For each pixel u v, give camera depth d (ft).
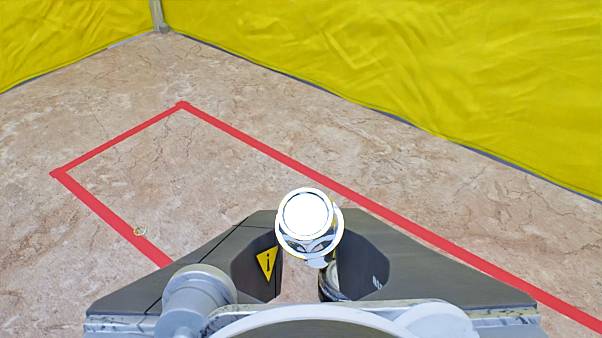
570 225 1.925
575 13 1.741
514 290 0.362
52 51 3.141
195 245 1.901
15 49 2.966
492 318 0.329
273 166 2.295
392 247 0.462
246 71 3.085
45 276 1.778
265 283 0.520
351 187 2.160
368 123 2.570
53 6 3.014
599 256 1.784
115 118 2.676
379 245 0.468
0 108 2.814
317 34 2.711
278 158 2.343
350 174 2.233
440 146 2.390
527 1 1.854
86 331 0.336
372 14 2.377
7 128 2.629
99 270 1.803
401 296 0.364
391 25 2.353
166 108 2.746
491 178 2.183
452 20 2.091
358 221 0.542
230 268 0.433
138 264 1.826
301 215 0.479
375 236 0.493
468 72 2.175
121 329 0.335
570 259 1.781
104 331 0.335
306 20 2.718
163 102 2.802
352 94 2.719
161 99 2.831
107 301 0.362
